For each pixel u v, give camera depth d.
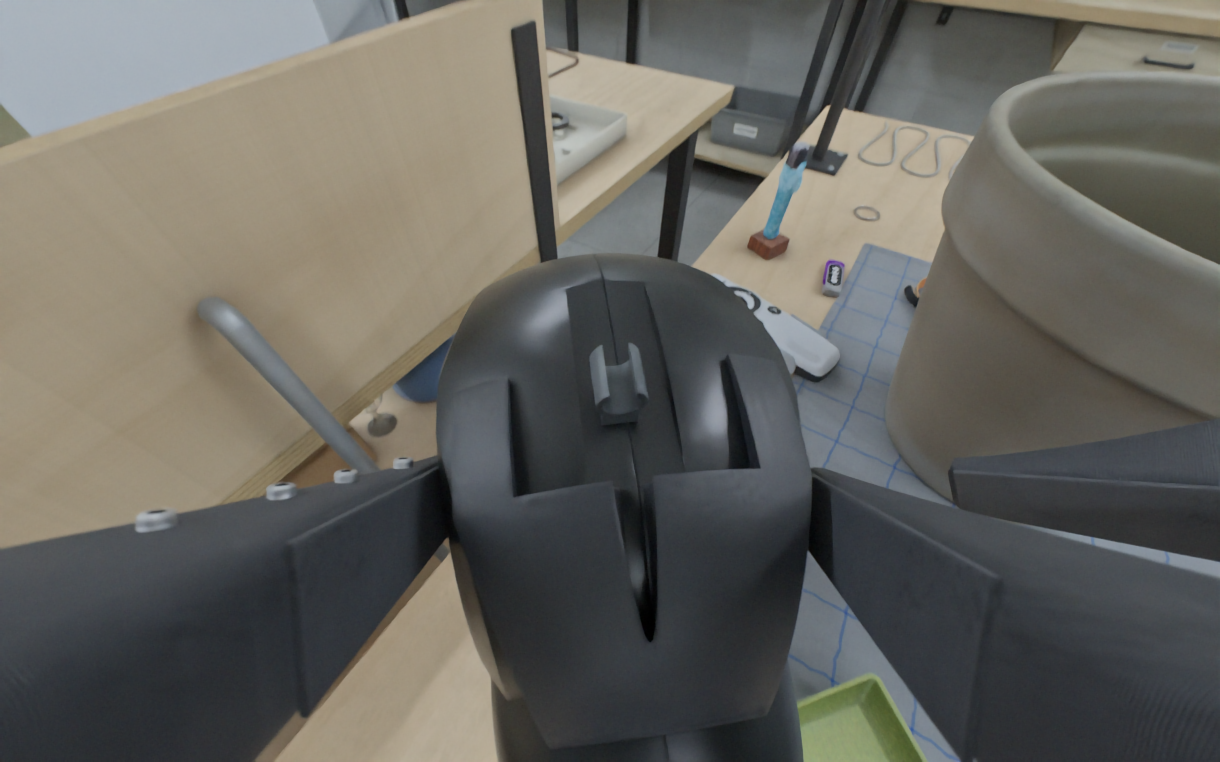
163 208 0.234
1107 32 1.229
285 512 0.058
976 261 0.216
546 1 2.621
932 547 0.055
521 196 0.464
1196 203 0.279
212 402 0.296
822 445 0.357
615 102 0.780
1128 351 0.173
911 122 2.098
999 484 0.105
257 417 0.327
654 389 0.085
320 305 0.330
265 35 1.042
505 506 0.073
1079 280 0.177
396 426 1.046
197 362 0.278
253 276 0.284
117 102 1.118
